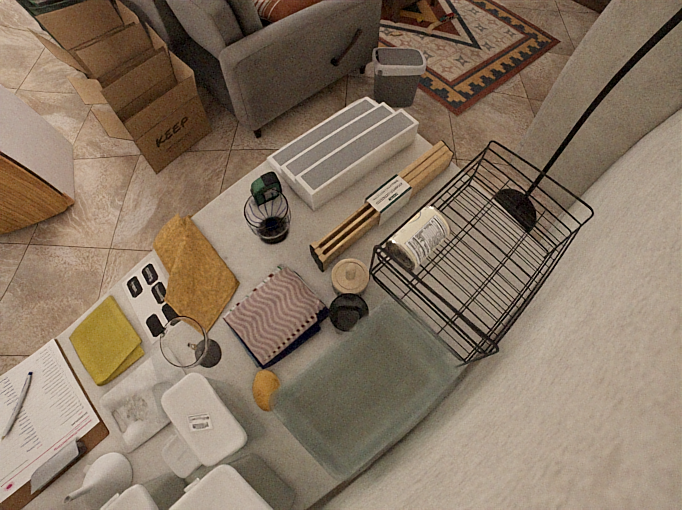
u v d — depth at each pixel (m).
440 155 0.968
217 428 0.575
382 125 0.978
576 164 1.529
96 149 1.988
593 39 1.117
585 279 0.567
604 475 0.195
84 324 0.825
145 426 0.747
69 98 2.174
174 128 1.765
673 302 0.276
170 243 0.911
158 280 0.897
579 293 0.541
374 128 0.974
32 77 2.248
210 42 1.579
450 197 0.930
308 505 0.702
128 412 0.756
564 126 1.451
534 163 1.765
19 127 1.569
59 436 0.734
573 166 1.552
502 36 2.430
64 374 0.788
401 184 0.927
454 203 0.988
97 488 0.653
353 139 0.959
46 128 1.773
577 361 0.352
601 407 0.246
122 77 1.592
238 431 0.574
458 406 0.648
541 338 0.549
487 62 2.282
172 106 1.638
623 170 1.007
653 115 1.126
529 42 2.421
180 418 0.578
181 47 1.912
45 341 1.529
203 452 0.556
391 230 0.955
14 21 2.459
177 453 0.655
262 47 1.446
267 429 0.770
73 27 1.866
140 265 0.912
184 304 0.861
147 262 0.915
